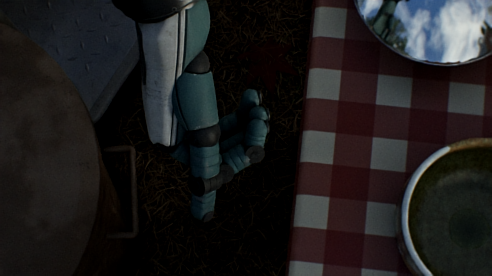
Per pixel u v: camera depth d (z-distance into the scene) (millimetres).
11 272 1120
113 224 1486
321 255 841
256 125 702
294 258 843
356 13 884
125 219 1705
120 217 1579
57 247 1131
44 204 1135
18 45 1186
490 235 828
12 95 1160
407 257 780
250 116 718
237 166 710
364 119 864
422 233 828
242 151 709
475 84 868
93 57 1661
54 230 1133
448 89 868
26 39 1193
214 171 685
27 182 1135
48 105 1164
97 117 1642
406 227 770
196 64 660
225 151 727
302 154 864
